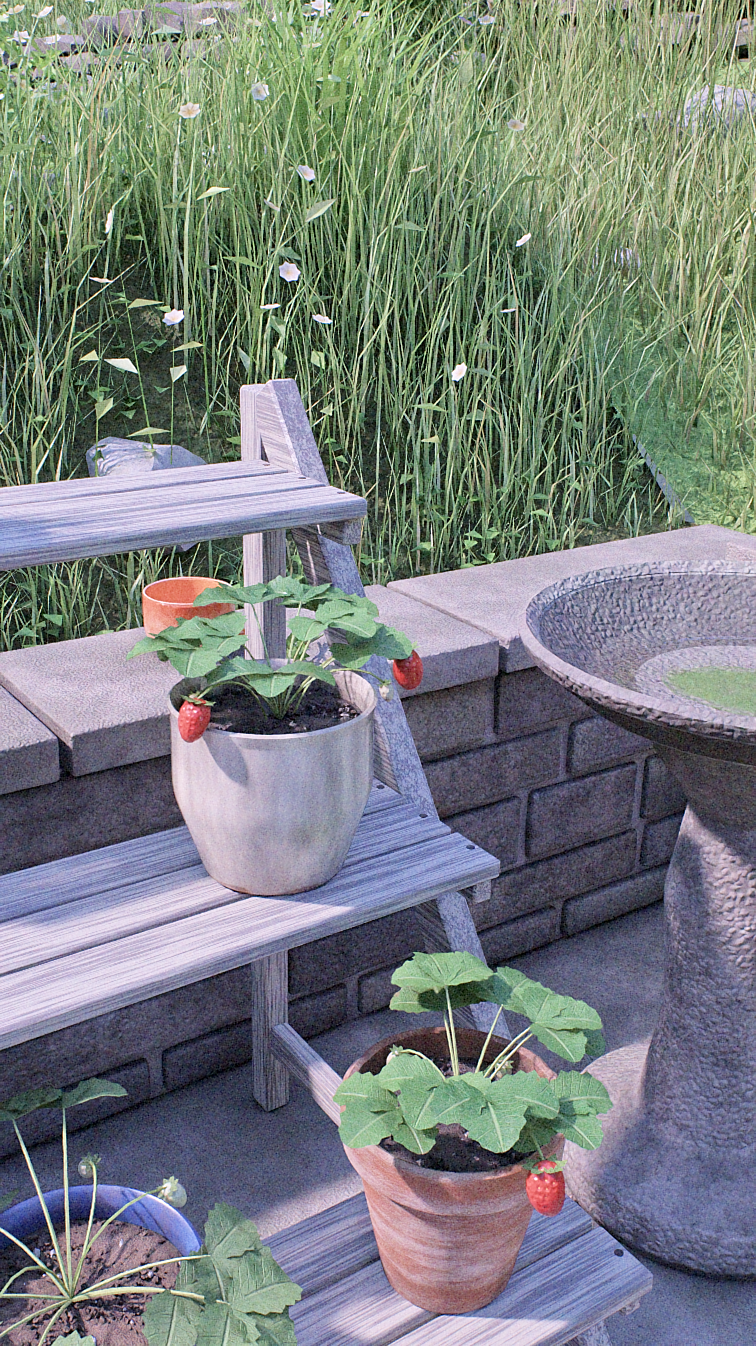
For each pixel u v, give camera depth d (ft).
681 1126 4.277
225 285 6.268
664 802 5.979
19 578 5.333
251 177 6.056
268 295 6.343
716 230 7.895
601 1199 4.260
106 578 5.503
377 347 6.571
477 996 2.983
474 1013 3.495
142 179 6.173
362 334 6.561
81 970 2.762
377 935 5.198
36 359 5.482
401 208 6.596
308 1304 2.938
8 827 4.125
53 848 4.241
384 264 6.271
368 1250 3.085
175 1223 2.579
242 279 6.156
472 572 5.806
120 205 6.170
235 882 3.036
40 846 4.211
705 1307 4.017
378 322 6.621
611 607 4.333
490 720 5.234
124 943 2.860
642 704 3.333
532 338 6.887
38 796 4.148
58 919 2.946
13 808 4.113
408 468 6.413
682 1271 4.144
